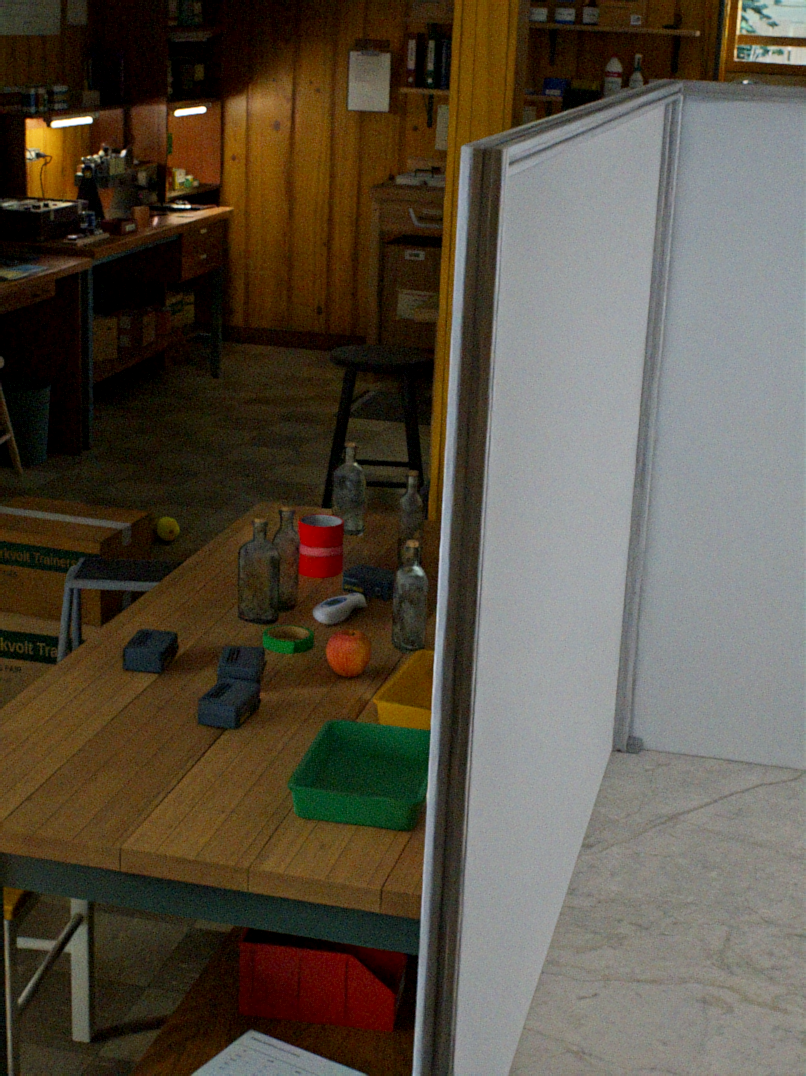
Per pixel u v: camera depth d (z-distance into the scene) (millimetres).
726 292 2335
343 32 8581
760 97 2240
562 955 1975
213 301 8168
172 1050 2661
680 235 2329
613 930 2034
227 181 8922
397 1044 2703
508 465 1336
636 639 2492
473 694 1167
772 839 2277
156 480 6516
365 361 5527
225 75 8777
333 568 3130
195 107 8462
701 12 8164
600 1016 1859
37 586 4260
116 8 8001
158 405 7689
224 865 2089
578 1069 1764
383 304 8221
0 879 2266
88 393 6821
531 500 1474
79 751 2376
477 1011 1490
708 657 2477
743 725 2492
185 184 8648
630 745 2519
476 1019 1489
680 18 8193
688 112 2284
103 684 2608
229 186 8927
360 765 2363
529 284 1340
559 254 1479
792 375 2345
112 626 2846
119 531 4272
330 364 8707
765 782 2445
